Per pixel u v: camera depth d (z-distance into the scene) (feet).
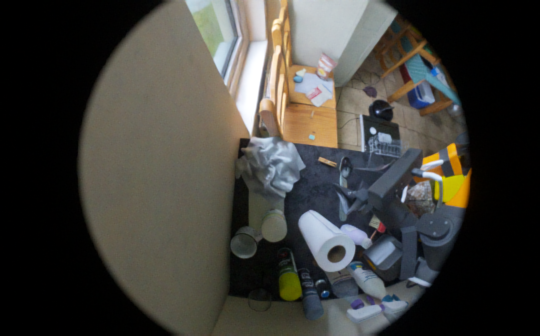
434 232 0.324
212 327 0.747
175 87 0.459
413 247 0.403
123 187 0.280
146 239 0.356
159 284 0.363
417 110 4.925
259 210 1.537
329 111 3.213
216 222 1.077
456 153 0.489
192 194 0.707
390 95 4.963
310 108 3.217
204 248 0.841
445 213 0.341
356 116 4.807
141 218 0.347
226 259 1.348
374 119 4.198
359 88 4.958
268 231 1.160
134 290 0.229
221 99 0.953
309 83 3.287
